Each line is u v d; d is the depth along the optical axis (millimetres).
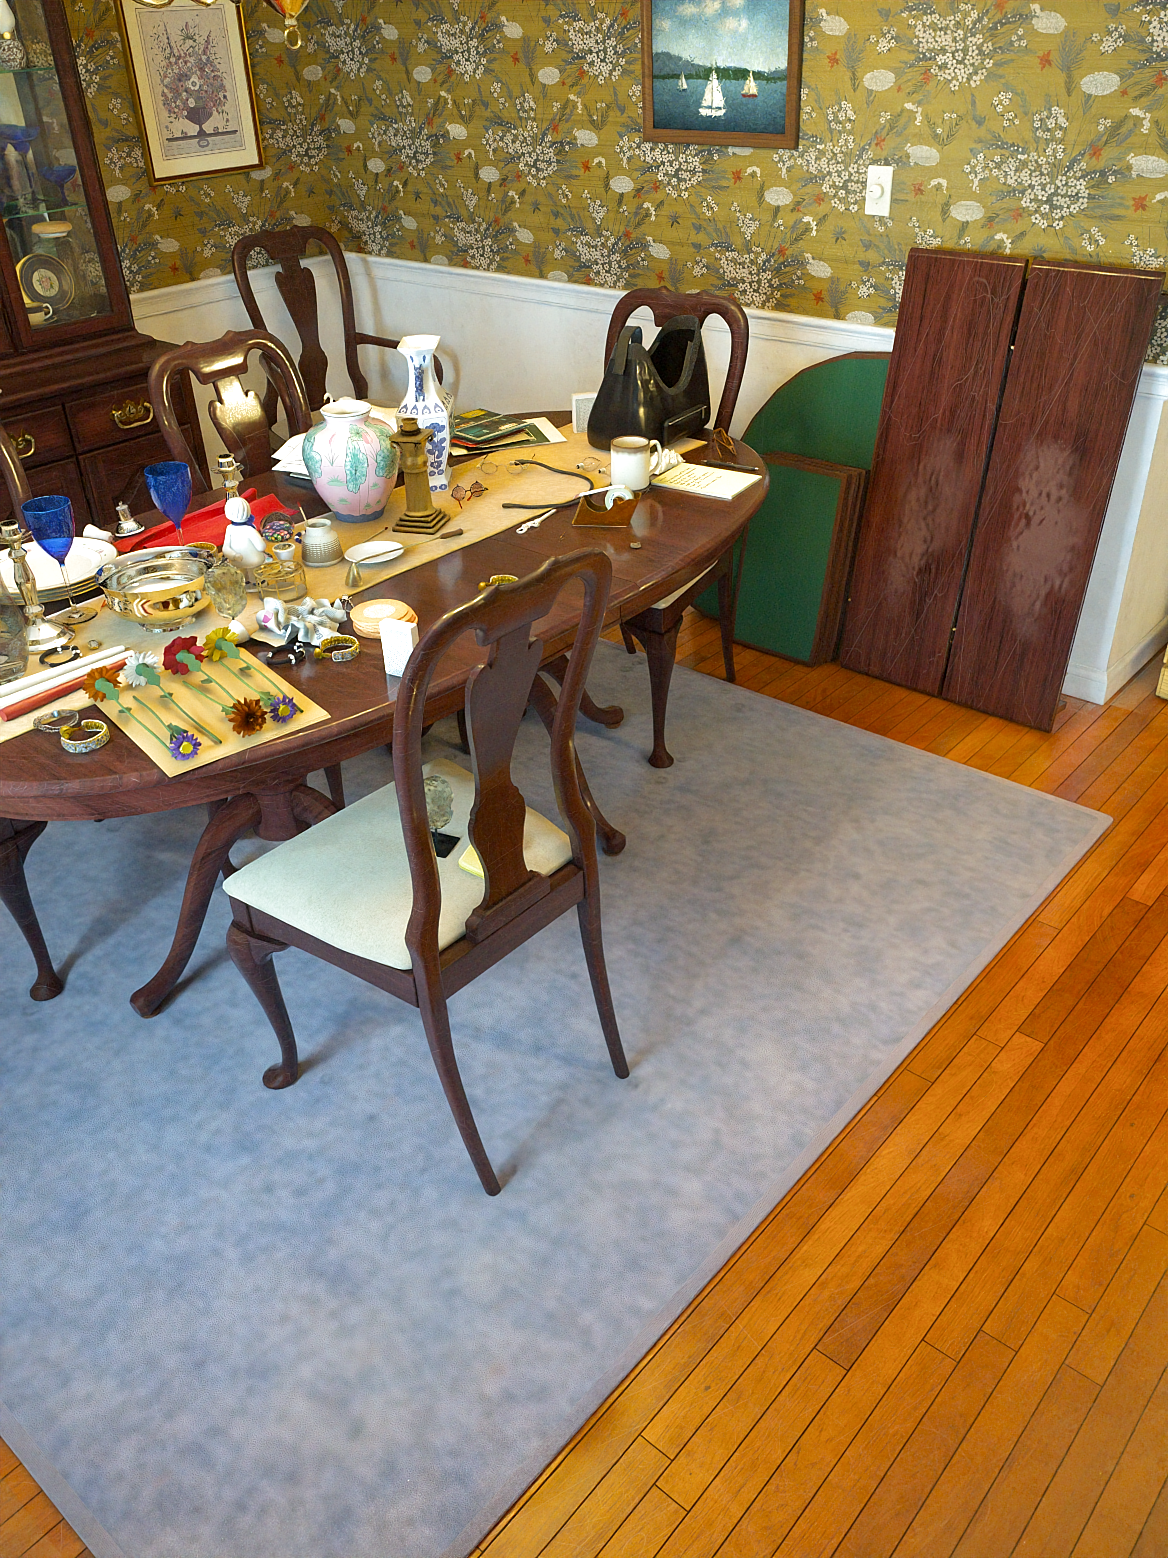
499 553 2442
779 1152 2122
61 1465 1711
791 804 3011
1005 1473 1665
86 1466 1708
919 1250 1959
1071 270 2887
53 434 3414
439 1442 1719
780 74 3212
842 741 3249
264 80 4165
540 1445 1711
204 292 4240
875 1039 2339
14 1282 1959
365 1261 1969
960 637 3331
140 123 3877
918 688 3456
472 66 3864
